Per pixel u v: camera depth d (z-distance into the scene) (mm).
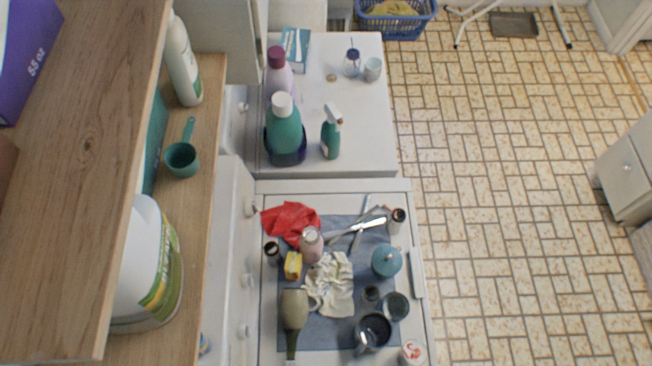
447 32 3237
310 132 1640
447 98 2930
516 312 2254
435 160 2687
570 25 3323
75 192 431
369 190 1529
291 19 1886
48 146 456
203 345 1022
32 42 486
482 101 2929
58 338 365
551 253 2419
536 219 2517
